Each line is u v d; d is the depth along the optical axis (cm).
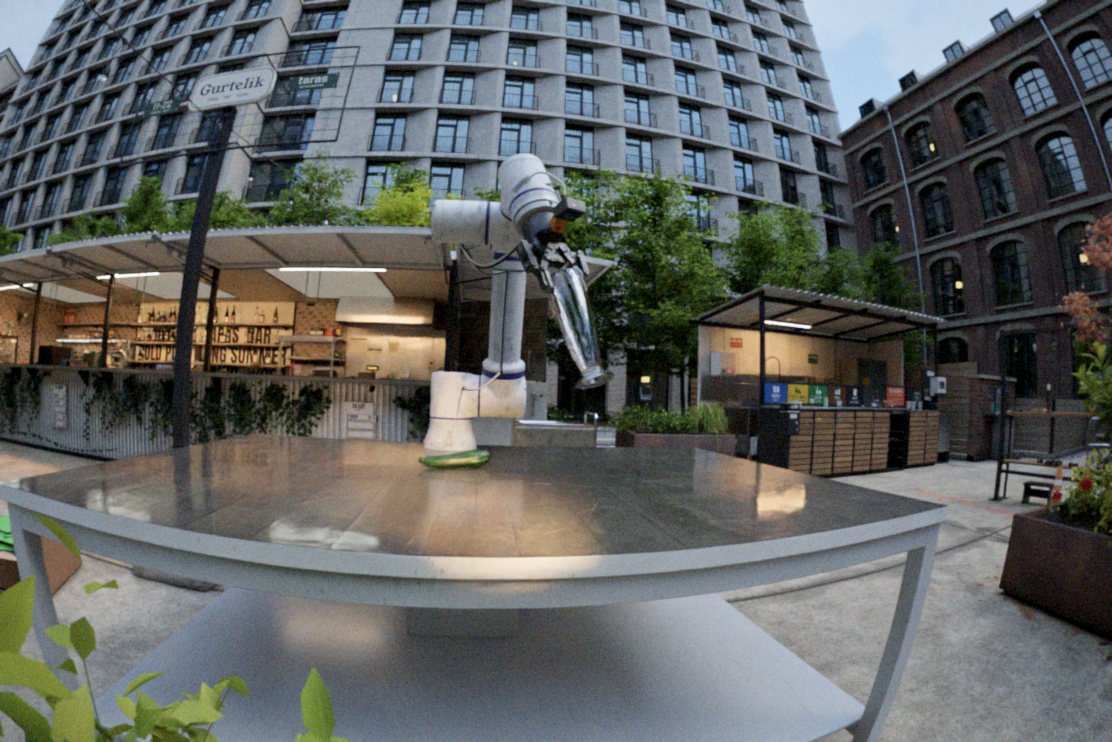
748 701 91.7
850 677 120.3
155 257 355.4
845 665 128.9
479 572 56.9
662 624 140.3
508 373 165.2
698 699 95.7
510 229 96.6
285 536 56.6
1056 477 228.3
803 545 64.1
